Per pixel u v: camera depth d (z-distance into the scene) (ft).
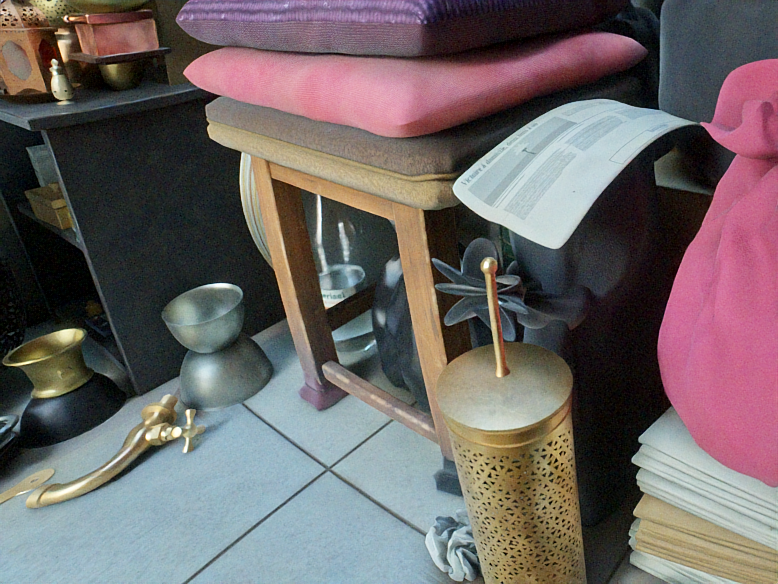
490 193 1.605
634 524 1.817
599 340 1.877
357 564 1.798
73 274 3.036
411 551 1.875
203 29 2.073
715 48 2.173
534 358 1.481
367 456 2.305
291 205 2.354
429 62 1.751
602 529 2.044
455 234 1.956
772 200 1.557
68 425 2.237
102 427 2.298
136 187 2.401
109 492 2.001
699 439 1.613
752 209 1.585
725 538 1.584
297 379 2.741
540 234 1.496
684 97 2.289
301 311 2.438
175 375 2.630
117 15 2.260
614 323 1.979
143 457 2.155
